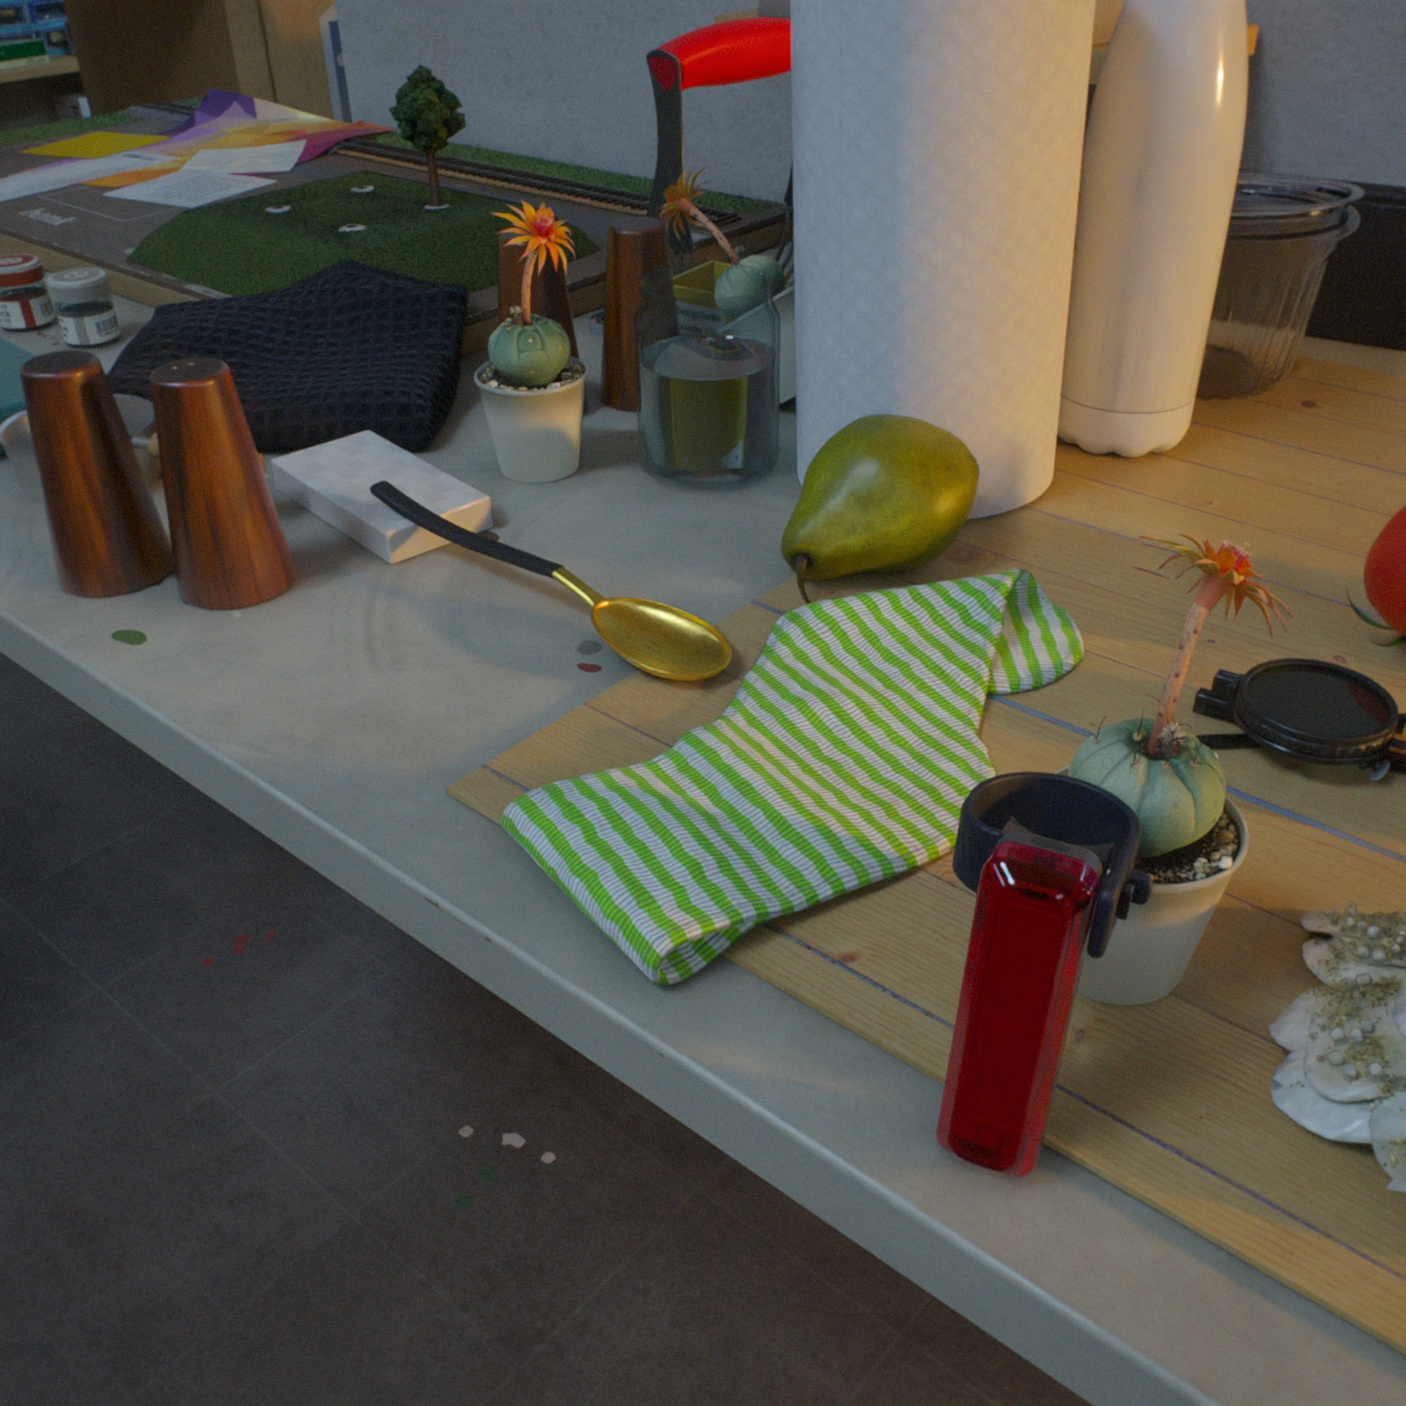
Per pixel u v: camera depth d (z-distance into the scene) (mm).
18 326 870
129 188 1099
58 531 565
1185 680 505
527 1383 1111
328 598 573
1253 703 455
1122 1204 321
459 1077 1381
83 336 839
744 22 790
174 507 549
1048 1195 323
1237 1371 286
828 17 528
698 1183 1271
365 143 1217
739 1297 1173
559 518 634
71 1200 1264
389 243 832
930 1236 319
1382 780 452
